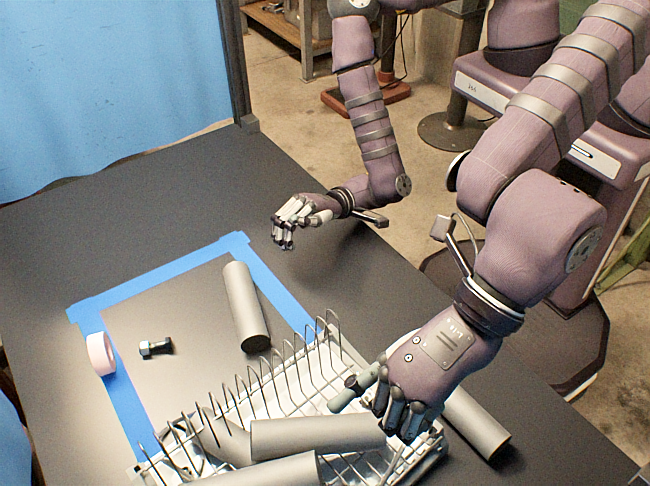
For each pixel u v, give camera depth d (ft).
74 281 3.247
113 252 3.427
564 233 1.293
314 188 3.889
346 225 3.595
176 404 2.642
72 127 3.754
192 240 3.502
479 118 9.155
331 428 2.157
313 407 2.520
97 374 2.657
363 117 3.151
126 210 3.730
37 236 3.544
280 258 3.375
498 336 1.460
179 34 3.875
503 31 3.350
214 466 2.324
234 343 2.907
